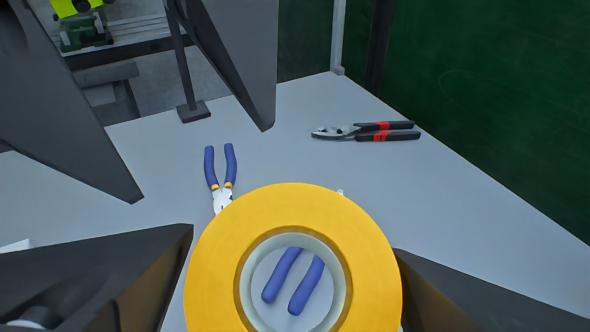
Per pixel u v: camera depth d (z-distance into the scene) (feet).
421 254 1.456
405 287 0.290
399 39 3.169
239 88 0.351
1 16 0.264
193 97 2.297
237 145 2.092
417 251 1.468
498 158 2.631
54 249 0.217
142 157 2.029
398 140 2.072
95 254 0.218
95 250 0.225
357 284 0.273
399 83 3.353
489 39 2.398
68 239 1.573
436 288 0.236
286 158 1.982
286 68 5.603
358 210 0.291
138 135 2.208
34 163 2.016
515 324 0.197
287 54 5.405
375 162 1.931
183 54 2.100
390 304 0.264
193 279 0.274
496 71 2.426
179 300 1.328
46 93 0.265
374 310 0.264
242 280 0.288
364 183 1.802
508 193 1.715
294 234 0.296
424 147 2.023
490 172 2.736
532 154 2.379
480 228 1.552
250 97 0.333
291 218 0.292
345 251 0.282
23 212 1.712
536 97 2.235
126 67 3.473
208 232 0.287
